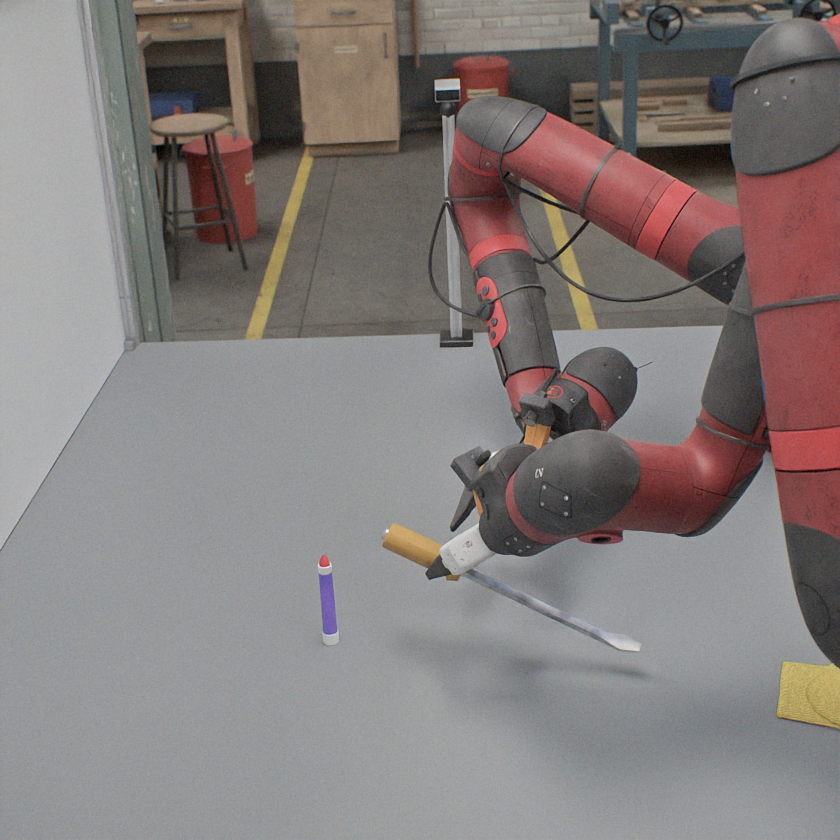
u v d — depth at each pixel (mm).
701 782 1363
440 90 2272
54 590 1754
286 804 1362
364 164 7386
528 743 1431
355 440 2118
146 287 3532
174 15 7206
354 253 5973
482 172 1907
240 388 2325
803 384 1029
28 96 2018
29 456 1981
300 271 5782
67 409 2164
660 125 6707
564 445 1260
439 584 1724
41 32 2086
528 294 1917
